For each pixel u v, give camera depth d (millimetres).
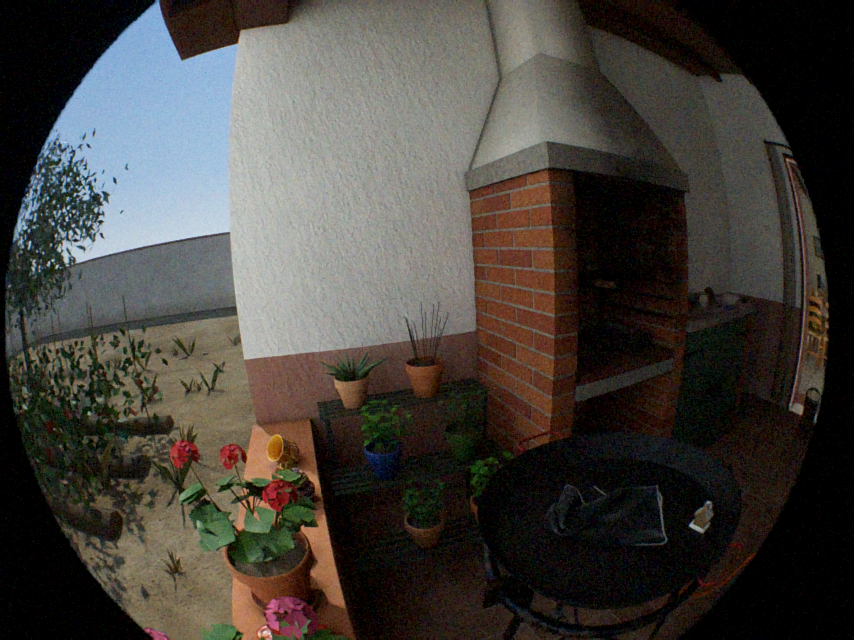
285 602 296
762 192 1953
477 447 1461
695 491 593
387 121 1576
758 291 2237
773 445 1515
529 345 1420
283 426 1606
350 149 1554
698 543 440
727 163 2282
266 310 1566
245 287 1524
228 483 703
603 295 1947
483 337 1792
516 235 1413
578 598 429
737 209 2321
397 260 1698
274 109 1421
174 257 9672
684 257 1437
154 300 9657
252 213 1481
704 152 2270
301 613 288
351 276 1651
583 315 1967
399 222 1672
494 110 1627
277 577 560
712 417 1774
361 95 1520
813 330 2244
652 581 405
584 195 1848
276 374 1621
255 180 1460
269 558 539
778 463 1294
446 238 1746
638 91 1970
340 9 1390
